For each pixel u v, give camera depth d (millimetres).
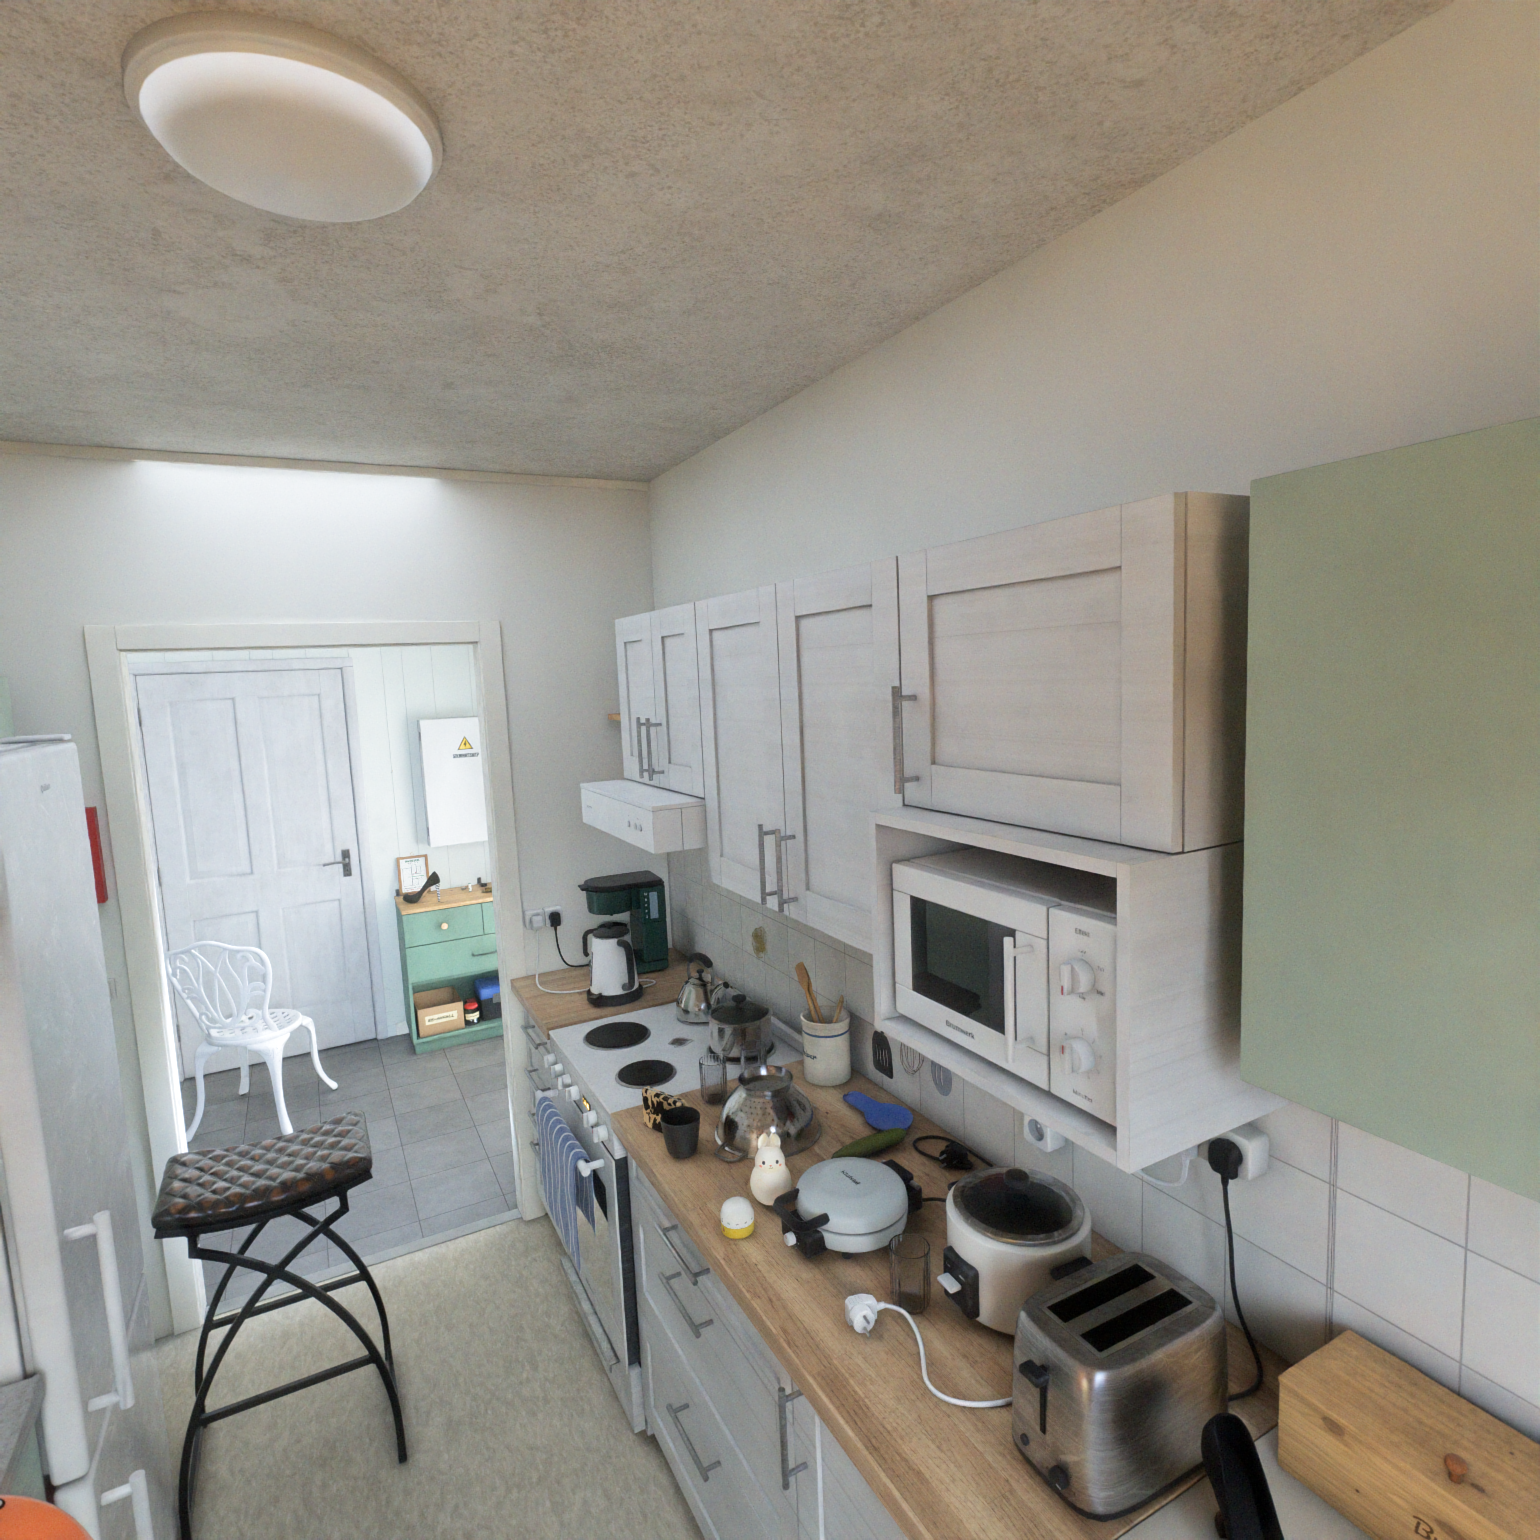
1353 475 816
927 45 994
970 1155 1840
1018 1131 1733
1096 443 1431
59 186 1191
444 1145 3708
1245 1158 1255
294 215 1174
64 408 2090
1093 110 1126
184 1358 2577
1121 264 1359
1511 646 722
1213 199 1221
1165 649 974
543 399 2180
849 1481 1288
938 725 1345
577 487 3054
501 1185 3394
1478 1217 1040
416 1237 3096
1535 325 925
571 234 1380
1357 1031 858
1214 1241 1362
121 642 2477
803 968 2268
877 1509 1223
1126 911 967
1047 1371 1079
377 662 4718
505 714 2988
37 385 1931
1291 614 878
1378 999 838
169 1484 1950
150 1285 2642
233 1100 4206
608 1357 2234
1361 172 1056
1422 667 780
